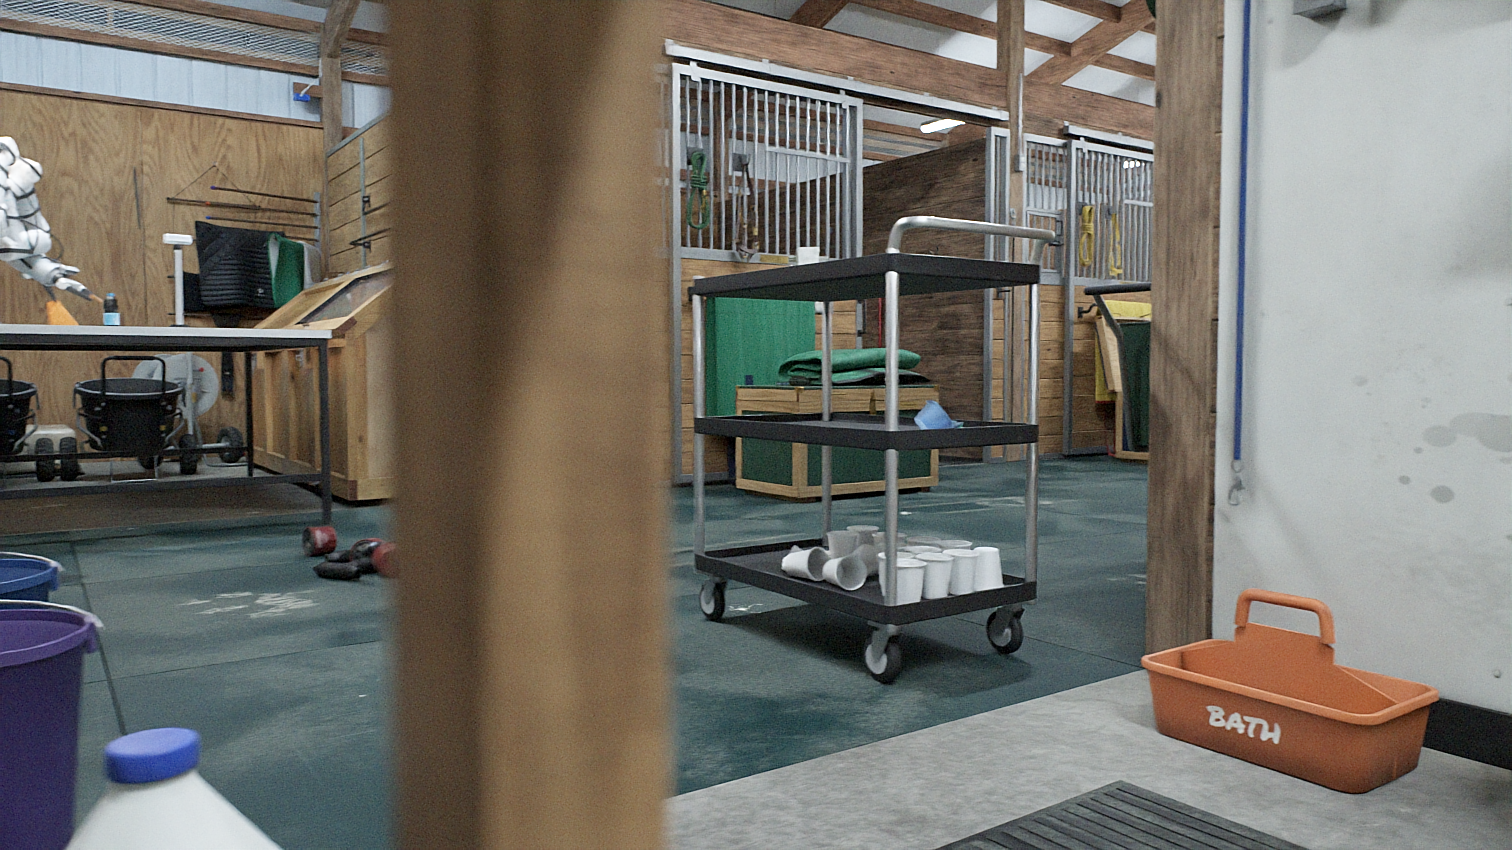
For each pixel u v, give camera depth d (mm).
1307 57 1923
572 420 192
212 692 2098
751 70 5888
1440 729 1762
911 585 2160
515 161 184
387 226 224
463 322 187
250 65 7872
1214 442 2099
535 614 189
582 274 192
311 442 5446
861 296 2688
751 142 10574
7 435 5696
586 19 190
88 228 7234
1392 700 1628
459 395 190
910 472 5419
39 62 7201
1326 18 1893
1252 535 2036
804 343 5925
